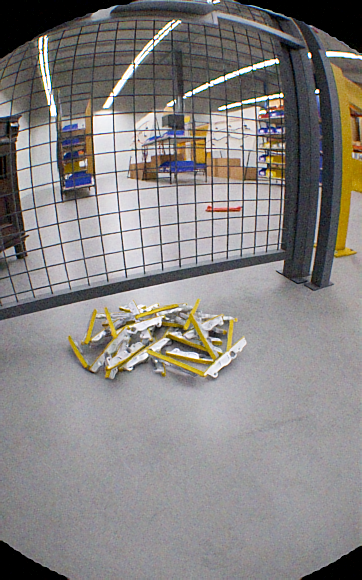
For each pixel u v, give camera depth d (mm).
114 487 318
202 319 710
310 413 426
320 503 261
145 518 273
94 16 229
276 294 829
